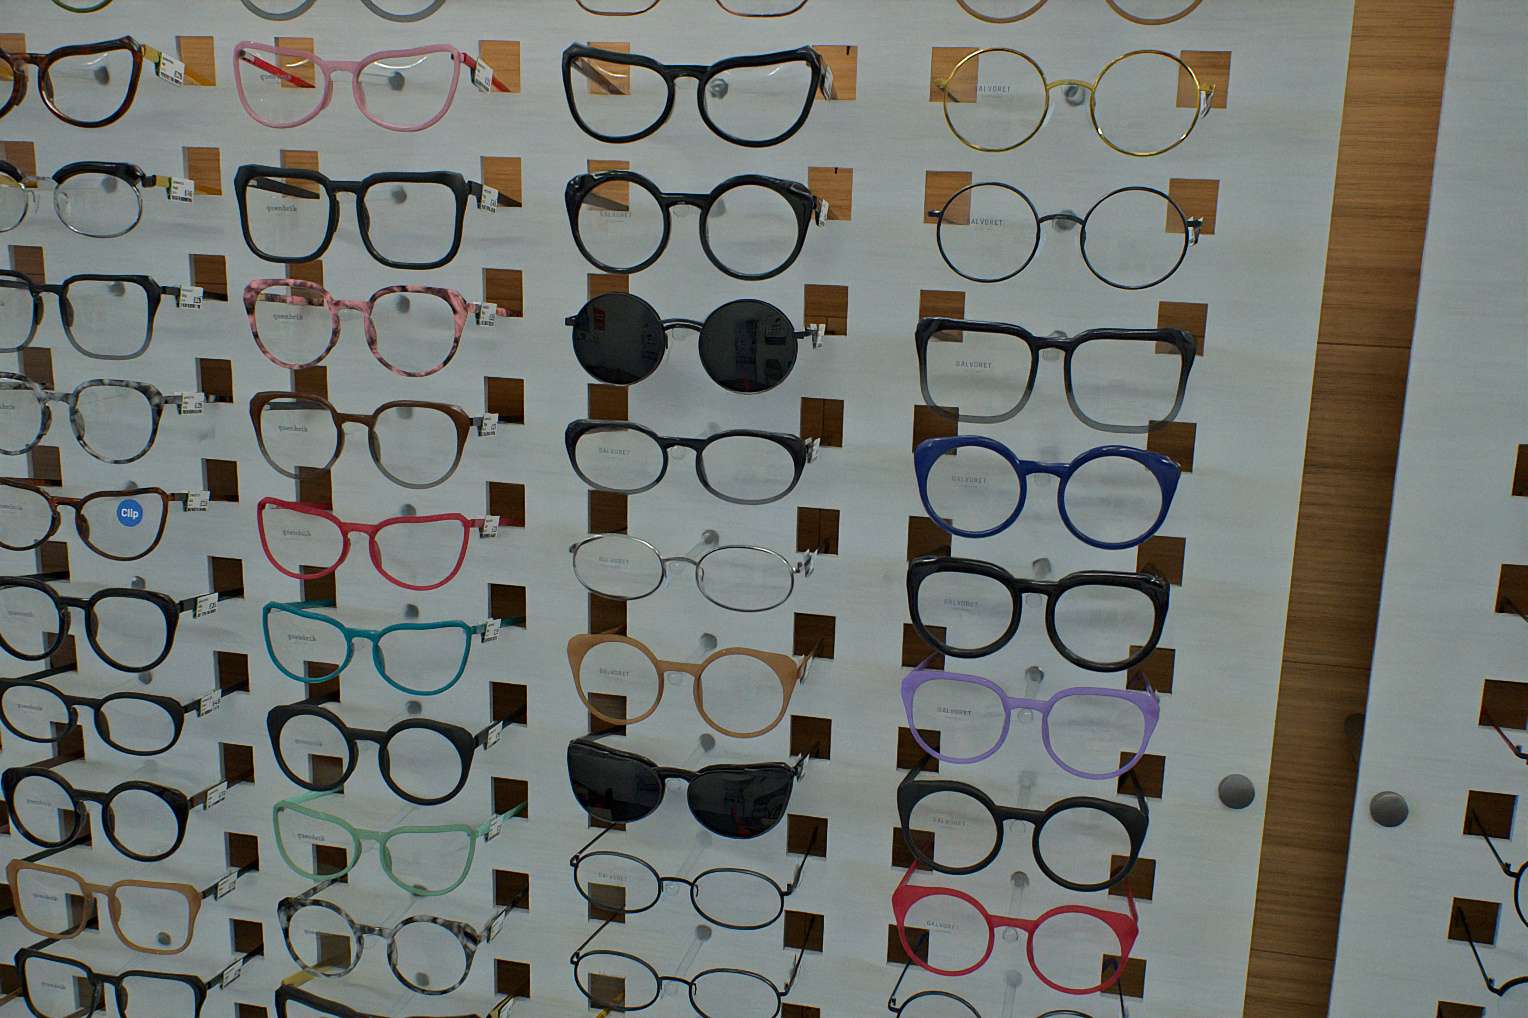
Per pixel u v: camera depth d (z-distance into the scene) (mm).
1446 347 748
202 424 916
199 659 954
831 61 903
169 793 908
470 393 872
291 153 994
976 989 883
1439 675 784
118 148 888
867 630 849
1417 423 759
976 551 825
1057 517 811
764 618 862
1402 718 793
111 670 971
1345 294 866
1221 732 816
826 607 852
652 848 910
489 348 863
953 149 781
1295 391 769
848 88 904
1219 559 796
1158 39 747
